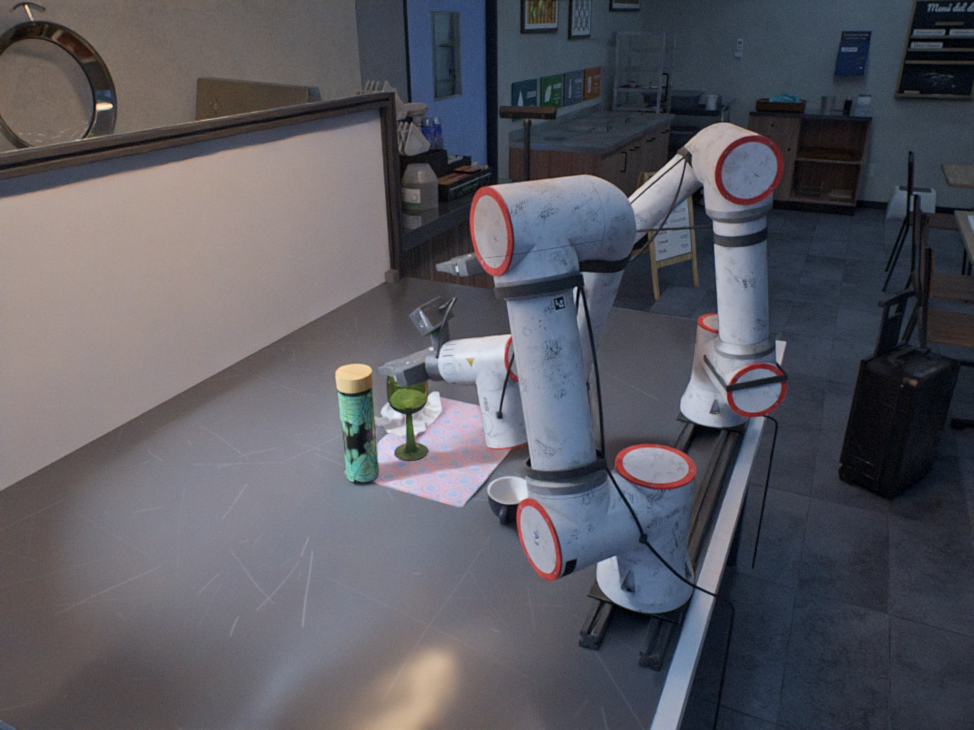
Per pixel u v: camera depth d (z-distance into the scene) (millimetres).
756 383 1420
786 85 6884
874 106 6647
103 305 1614
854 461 2845
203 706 1008
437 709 1001
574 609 1167
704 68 7130
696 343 1605
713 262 5494
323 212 2242
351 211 2369
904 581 2401
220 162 1844
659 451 1122
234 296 1965
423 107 3459
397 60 3581
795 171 7029
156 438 1653
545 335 971
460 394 1833
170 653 1093
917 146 6620
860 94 6617
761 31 6807
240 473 1523
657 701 1009
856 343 4128
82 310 1570
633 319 2273
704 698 1998
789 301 4738
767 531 2639
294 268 2165
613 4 6246
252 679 1049
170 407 1785
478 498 1437
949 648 2147
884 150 6742
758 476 2952
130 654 1092
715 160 1255
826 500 2806
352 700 1015
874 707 1967
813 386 3658
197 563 1273
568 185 975
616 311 2335
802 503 2787
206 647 1103
